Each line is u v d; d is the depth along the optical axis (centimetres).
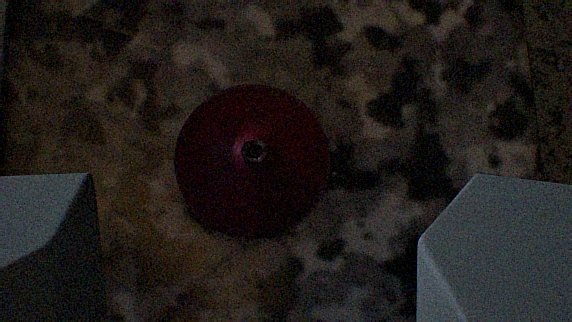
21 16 22.0
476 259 10.0
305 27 22.3
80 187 12.2
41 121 21.8
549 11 120.8
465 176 22.2
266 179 19.6
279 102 20.1
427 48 22.4
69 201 11.7
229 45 22.2
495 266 9.8
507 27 22.5
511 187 12.1
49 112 21.8
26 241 10.6
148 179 21.9
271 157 19.5
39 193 12.0
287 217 20.1
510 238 10.5
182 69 22.1
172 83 22.0
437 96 22.3
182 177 20.2
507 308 9.0
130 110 21.9
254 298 21.8
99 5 22.1
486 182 12.2
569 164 119.5
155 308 21.7
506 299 9.1
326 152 20.4
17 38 21.9
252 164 19.1
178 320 21.7
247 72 22.1
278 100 20.1
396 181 22.1
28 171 21.7
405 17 22.4
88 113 21.9
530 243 10.4
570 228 10.9
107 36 22.0
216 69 22.1
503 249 10.2
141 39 22.1
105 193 21.8
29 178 12.6
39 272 10.3
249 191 19.6
